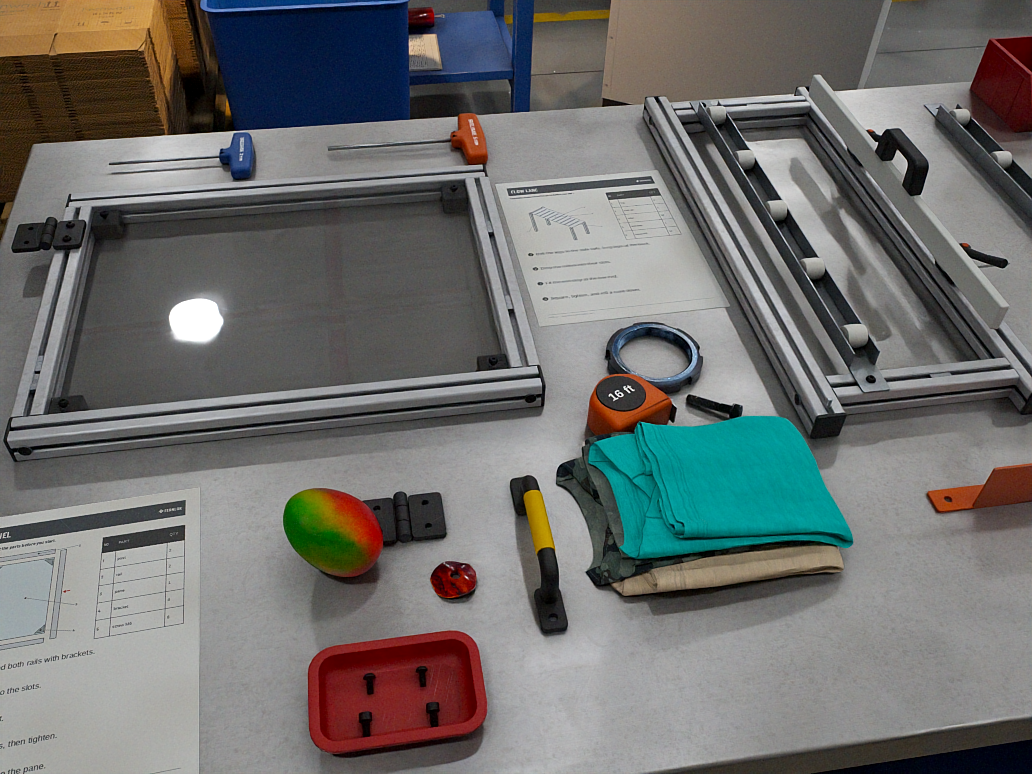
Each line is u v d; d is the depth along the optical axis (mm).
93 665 750
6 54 2151
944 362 1011
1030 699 744
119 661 753
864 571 825
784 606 799
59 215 1167
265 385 970
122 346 1006
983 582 819
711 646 771
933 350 1024
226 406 911
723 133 1267
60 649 759
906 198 1088
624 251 1136
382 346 1013
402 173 1191
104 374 977
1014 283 1106
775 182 1246
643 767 701
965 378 951
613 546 827
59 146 1276
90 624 775
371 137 1306
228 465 895
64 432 880
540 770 698
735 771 716
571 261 1121
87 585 801
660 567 802
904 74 3245
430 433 928
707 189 1191
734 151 1236
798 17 2533
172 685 739
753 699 740
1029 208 1196
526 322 999
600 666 757
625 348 1018
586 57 3294
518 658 761
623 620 787
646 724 724
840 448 923
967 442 932
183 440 908
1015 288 1100
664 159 1280
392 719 719
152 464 894
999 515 870
